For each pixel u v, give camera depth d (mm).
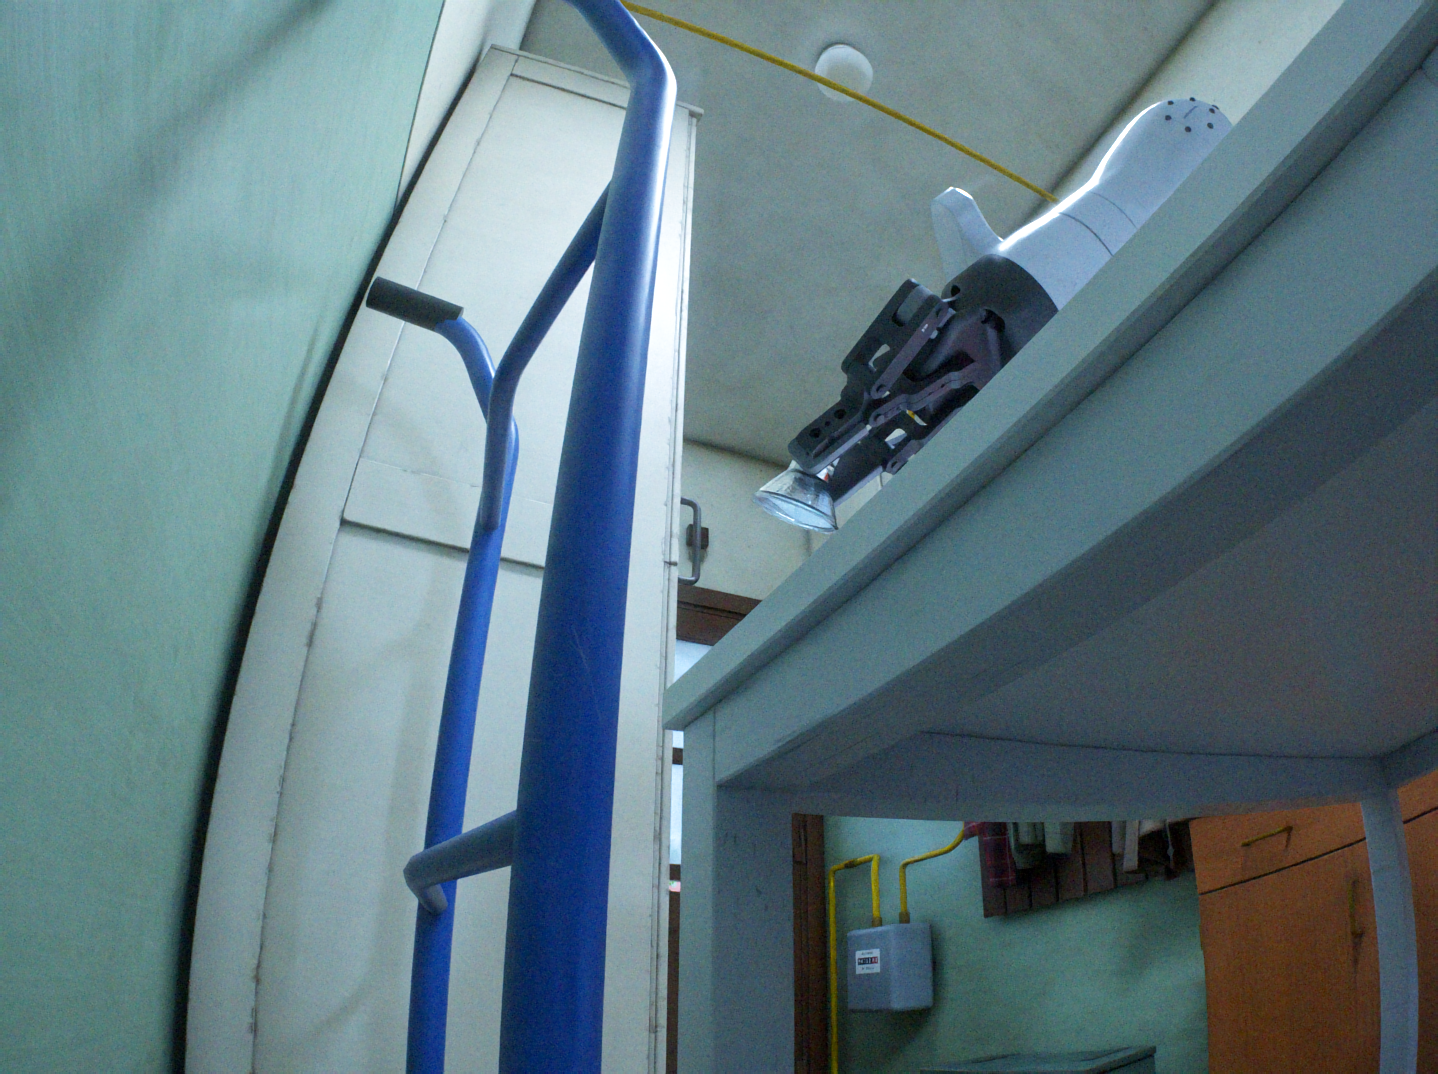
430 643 669
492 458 530
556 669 203
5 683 195
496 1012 530
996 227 2631
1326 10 1334
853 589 315
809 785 420
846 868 2655
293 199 448
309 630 620
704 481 3601
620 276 285
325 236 580
